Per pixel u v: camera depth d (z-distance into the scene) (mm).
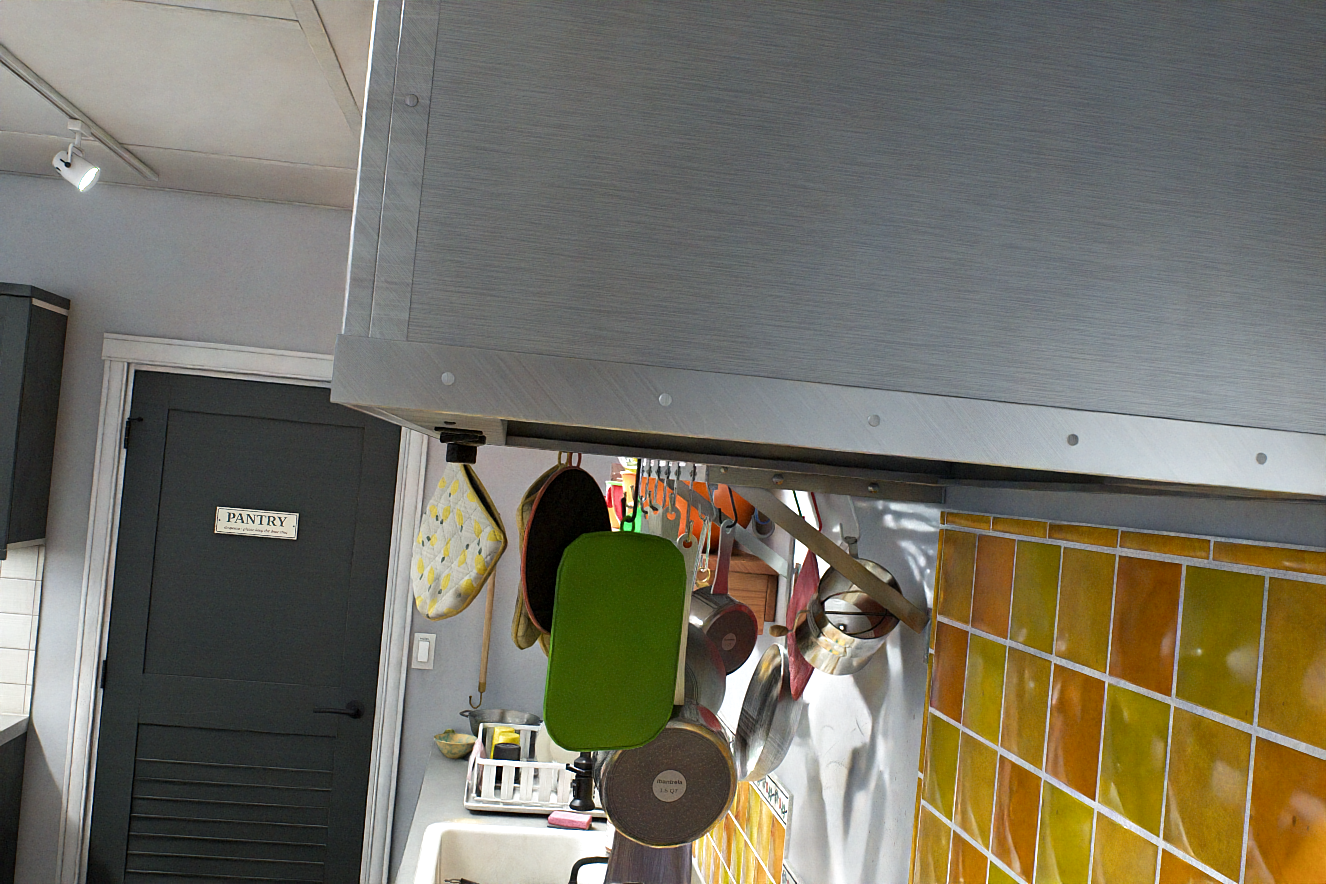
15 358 3702
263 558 4110
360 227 574
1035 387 614
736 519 1840
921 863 1504
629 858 2397
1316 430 633
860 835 1789
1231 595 918
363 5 2230
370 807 4133
